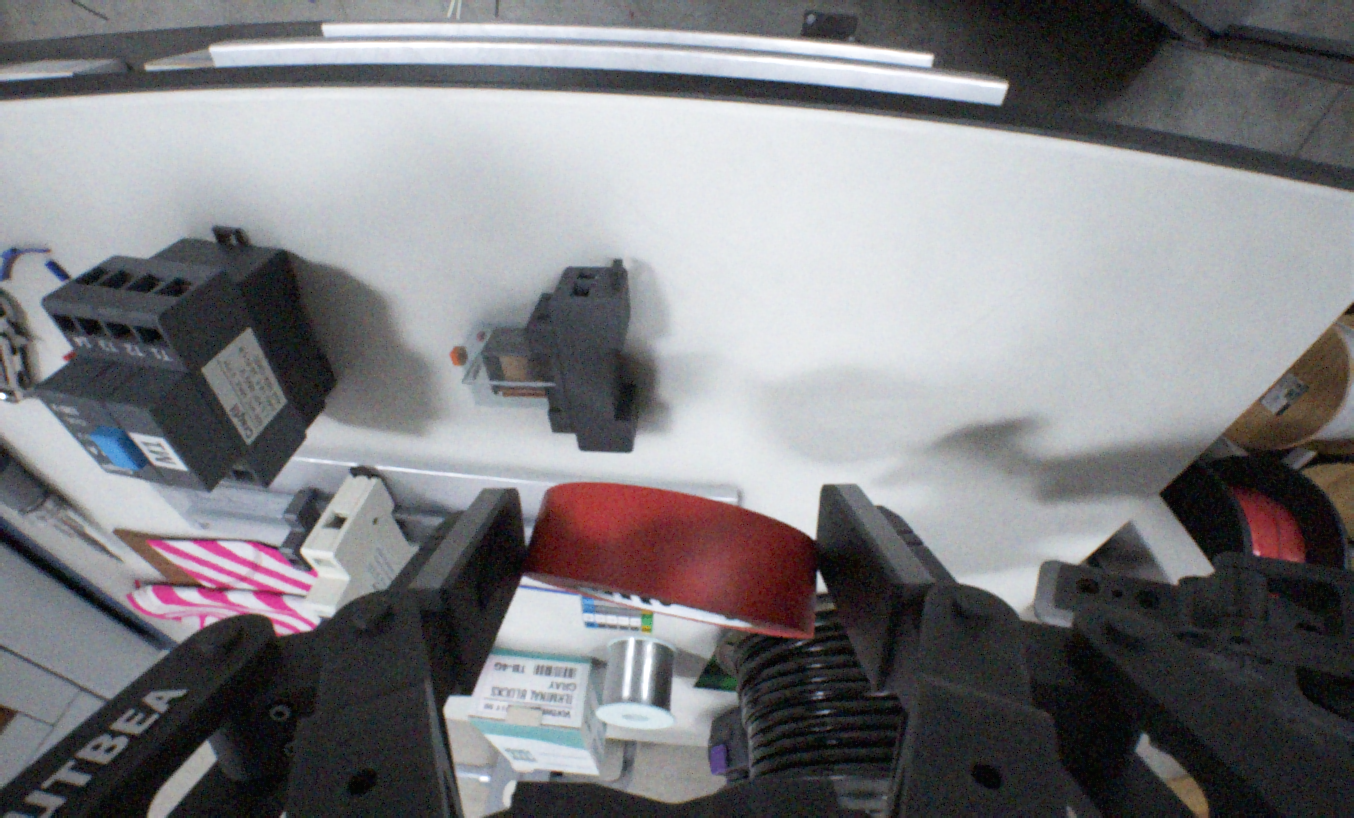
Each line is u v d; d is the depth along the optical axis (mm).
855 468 245
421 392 230
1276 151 860
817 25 816
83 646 458
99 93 147
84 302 134
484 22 369
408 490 272
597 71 163
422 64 168
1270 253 154
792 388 213
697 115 144
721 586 82
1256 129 840
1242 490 517
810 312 187
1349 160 849
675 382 215
